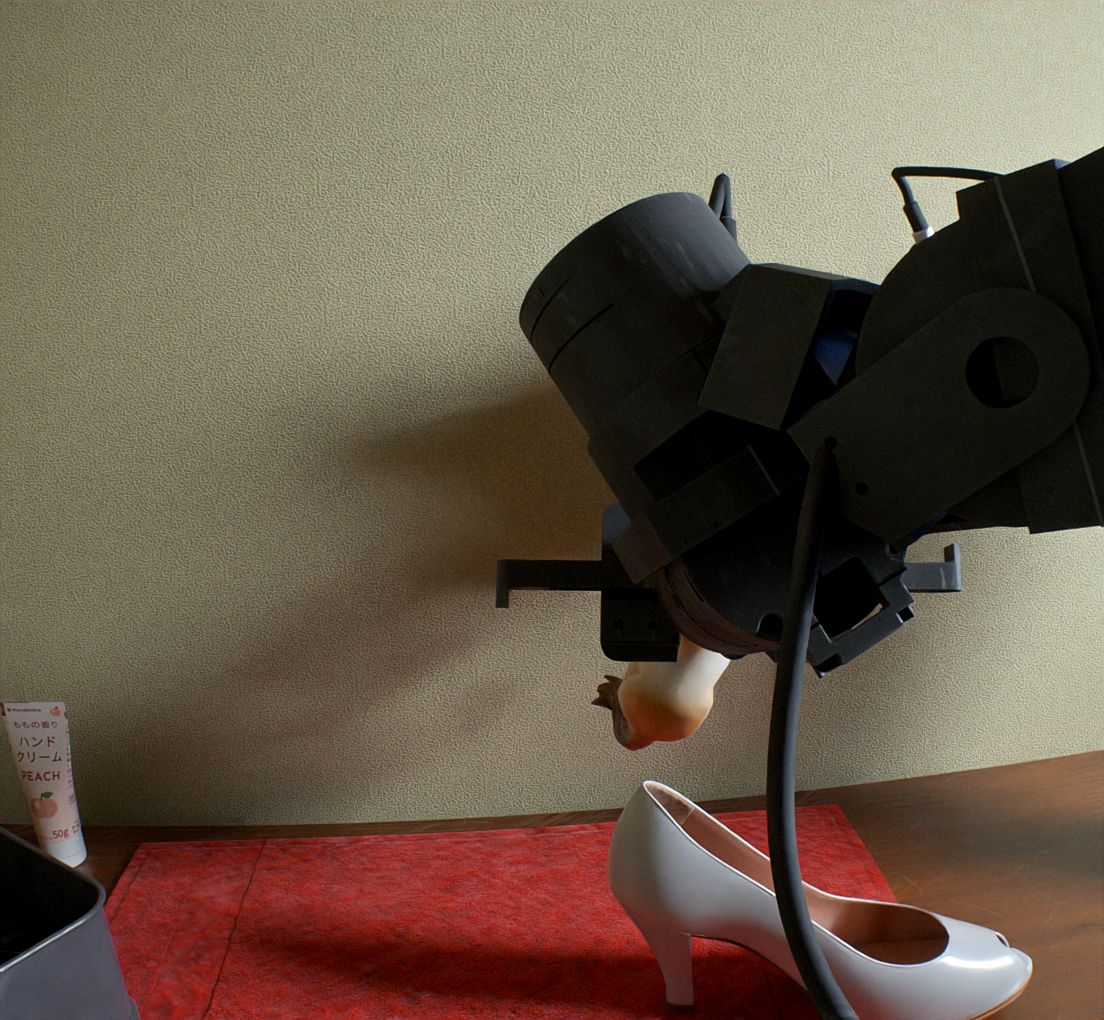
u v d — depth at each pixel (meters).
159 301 0.572
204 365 0.582
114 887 0.547
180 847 0.593
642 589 0.314
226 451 0.593
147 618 0.611
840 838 0.577
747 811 0.623
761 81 0.570
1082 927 0.458
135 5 0.535
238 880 0.554
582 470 0.610
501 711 0.639
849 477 0.168
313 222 0.570
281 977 0.458
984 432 0.150
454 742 0.641
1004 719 0.668
